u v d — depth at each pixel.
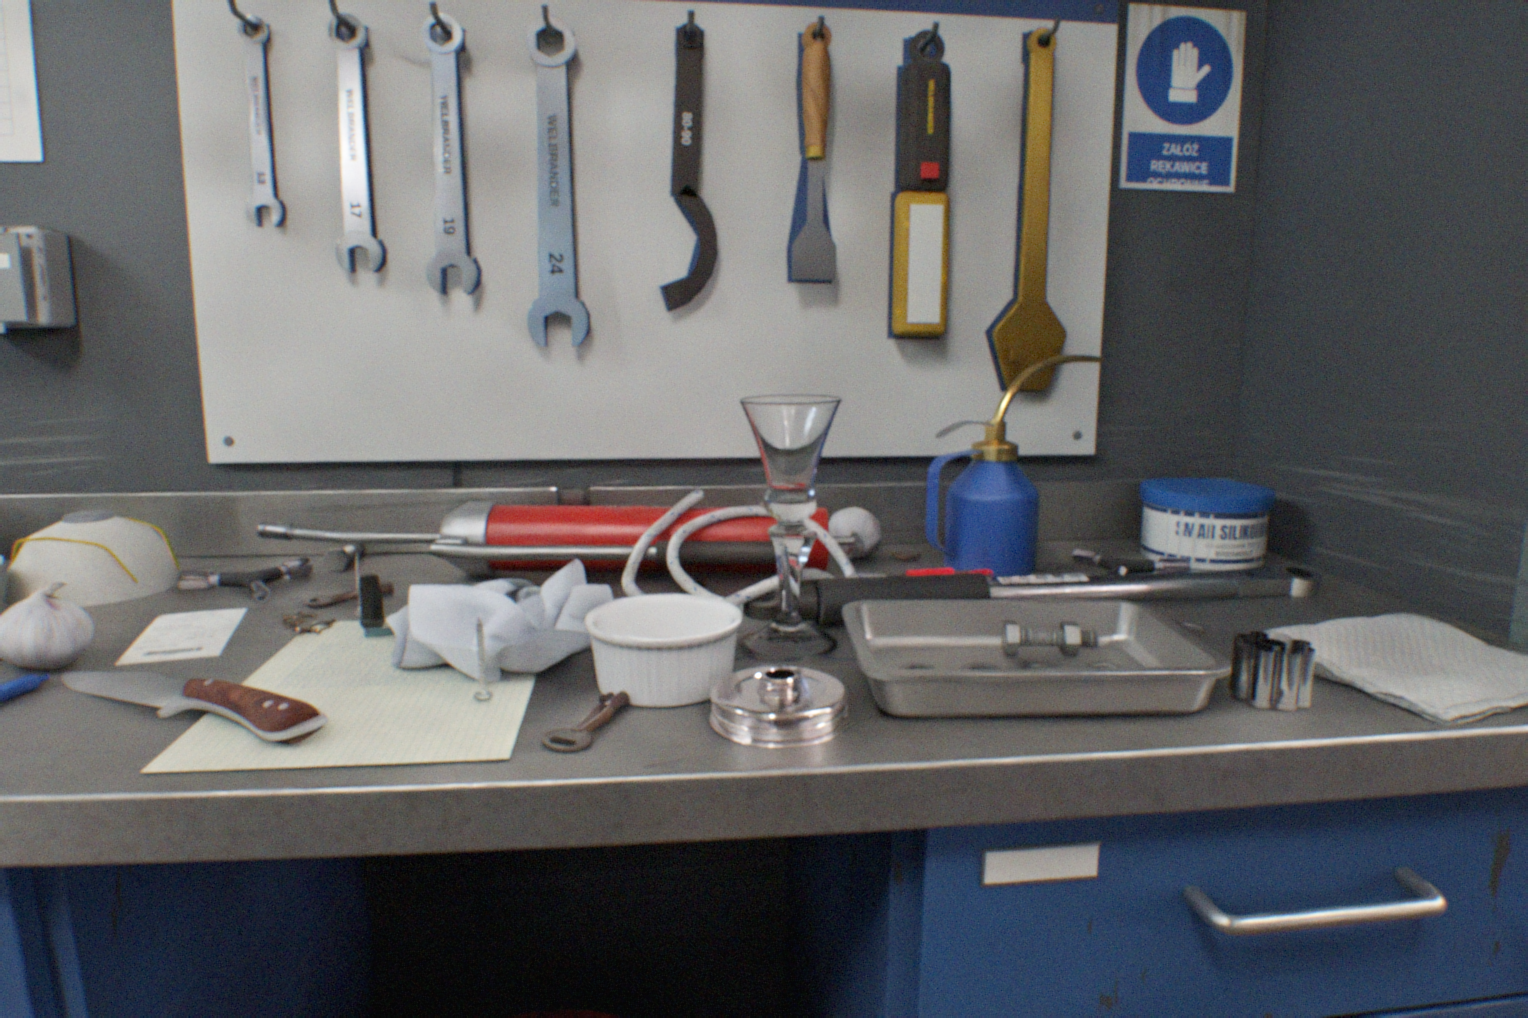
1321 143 0.833
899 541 0.929
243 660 0.584
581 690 0.541
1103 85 0.884
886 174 0.876
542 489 0.880
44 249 0.779
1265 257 0.919
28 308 0.781
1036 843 0.493
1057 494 0.939
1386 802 0.515
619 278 0.864
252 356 0.839
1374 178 0.770
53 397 0.835
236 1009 0.639
